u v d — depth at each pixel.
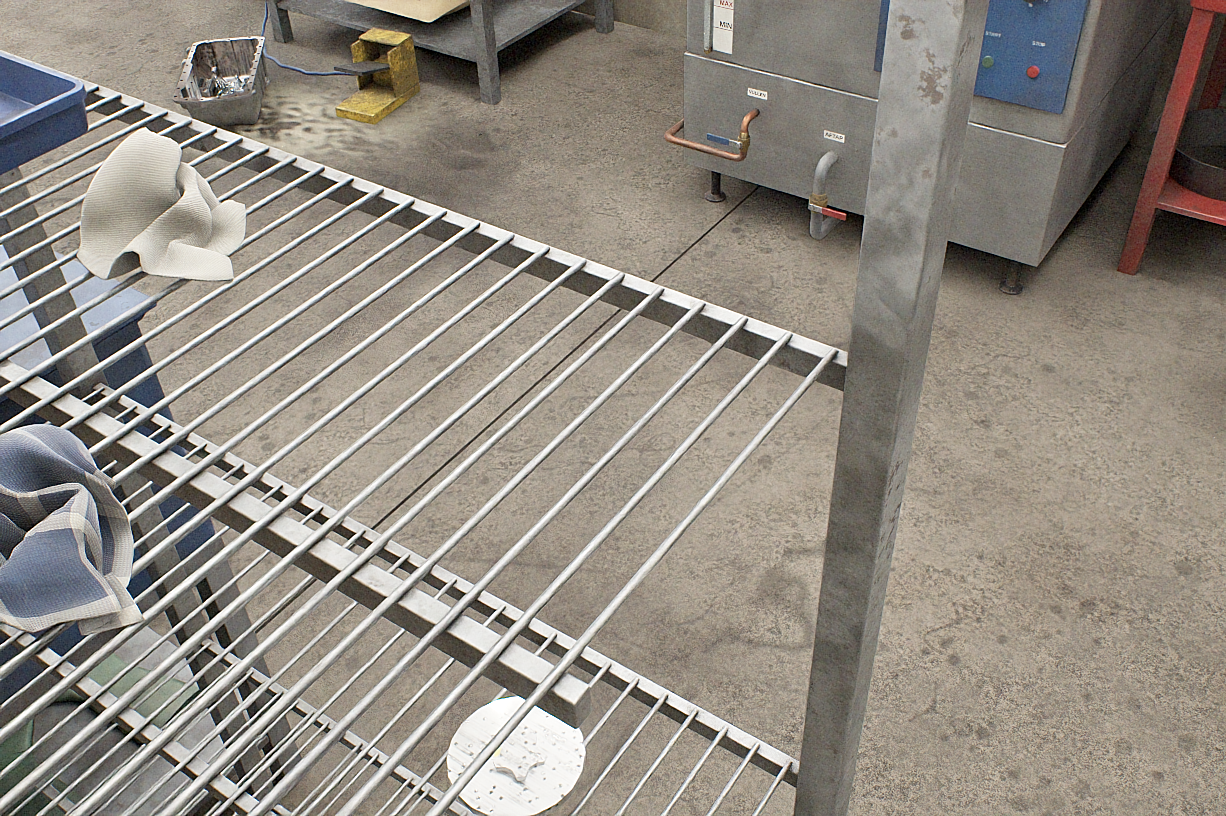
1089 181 2.676
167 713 1.684
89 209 0.616
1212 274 2.666
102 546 0.453
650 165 3.148
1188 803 1.676
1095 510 2.120
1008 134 2.388
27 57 3.855
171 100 3.566
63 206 0.668
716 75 2.723
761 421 2.339
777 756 0.768
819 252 2.796
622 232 2.897
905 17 0.414
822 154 2.676
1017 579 2.004
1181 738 1.757
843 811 0.761
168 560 1.253
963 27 0.406
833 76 2.547
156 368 0.550
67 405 0.536
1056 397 2.361
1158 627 1.915
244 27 3.980
